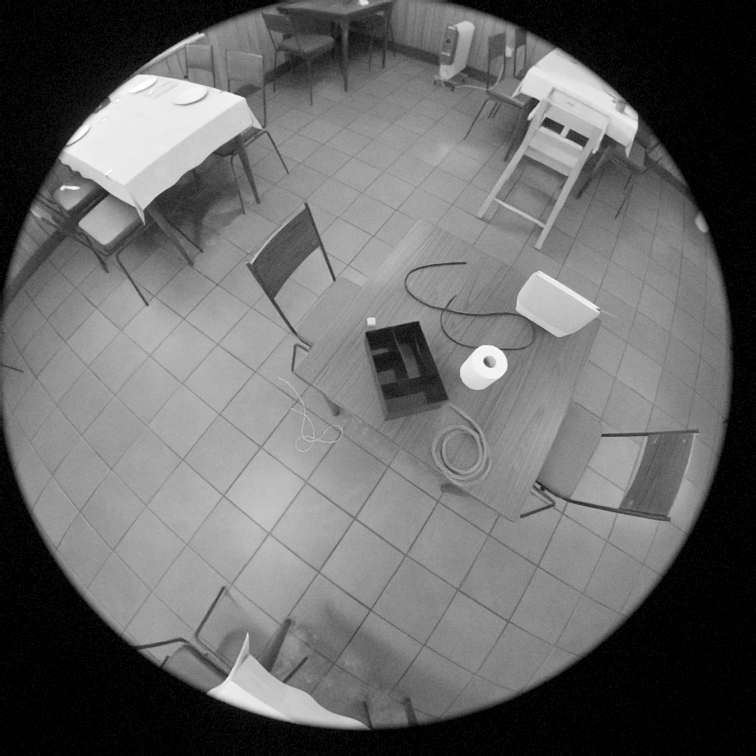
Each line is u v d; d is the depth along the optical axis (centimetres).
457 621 136.7
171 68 202.6
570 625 134.2
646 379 182.3
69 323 188.2
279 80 291.3
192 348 183.5
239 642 130.9
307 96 279.1
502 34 195.2
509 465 91.5
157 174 142.1
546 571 144.6
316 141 252.7
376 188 232.6
